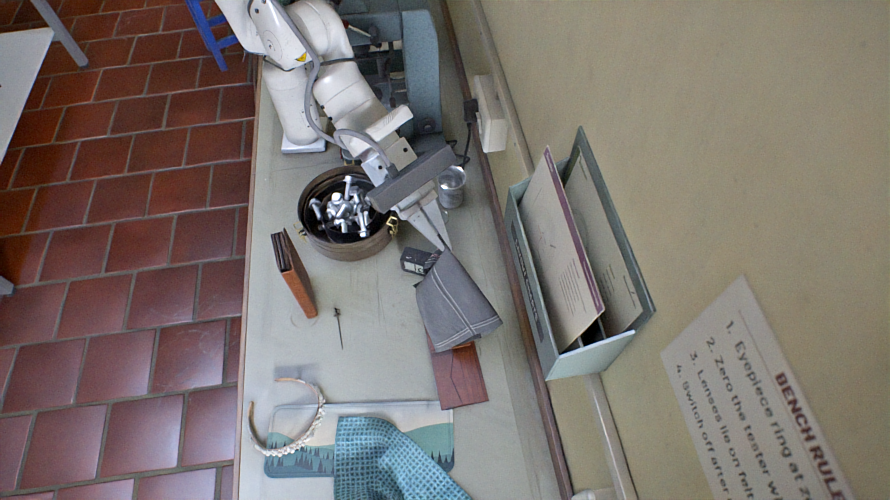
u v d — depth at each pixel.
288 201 1.163
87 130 2.402
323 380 0.945
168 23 2.835
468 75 1.286
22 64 2.309
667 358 0.432
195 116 2.441
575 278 0.518
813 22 0.241
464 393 0.920
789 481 0.297
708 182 0.345
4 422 1.687
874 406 0.235
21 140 2.374
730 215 0.326
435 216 0.728
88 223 2.116
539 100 0.710
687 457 0.423
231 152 2.316
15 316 1.894
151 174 2.253
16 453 1.634
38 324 1.876
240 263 2.009
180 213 2.141
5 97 2.192
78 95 2.533
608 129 0.496
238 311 1.900
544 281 0.595
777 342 0.294
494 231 1.116
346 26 0.905
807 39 0.246
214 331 1.858
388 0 0.950
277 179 1.197
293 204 1.158
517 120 0.832
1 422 1.687
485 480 0.854
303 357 0.969
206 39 2.551
